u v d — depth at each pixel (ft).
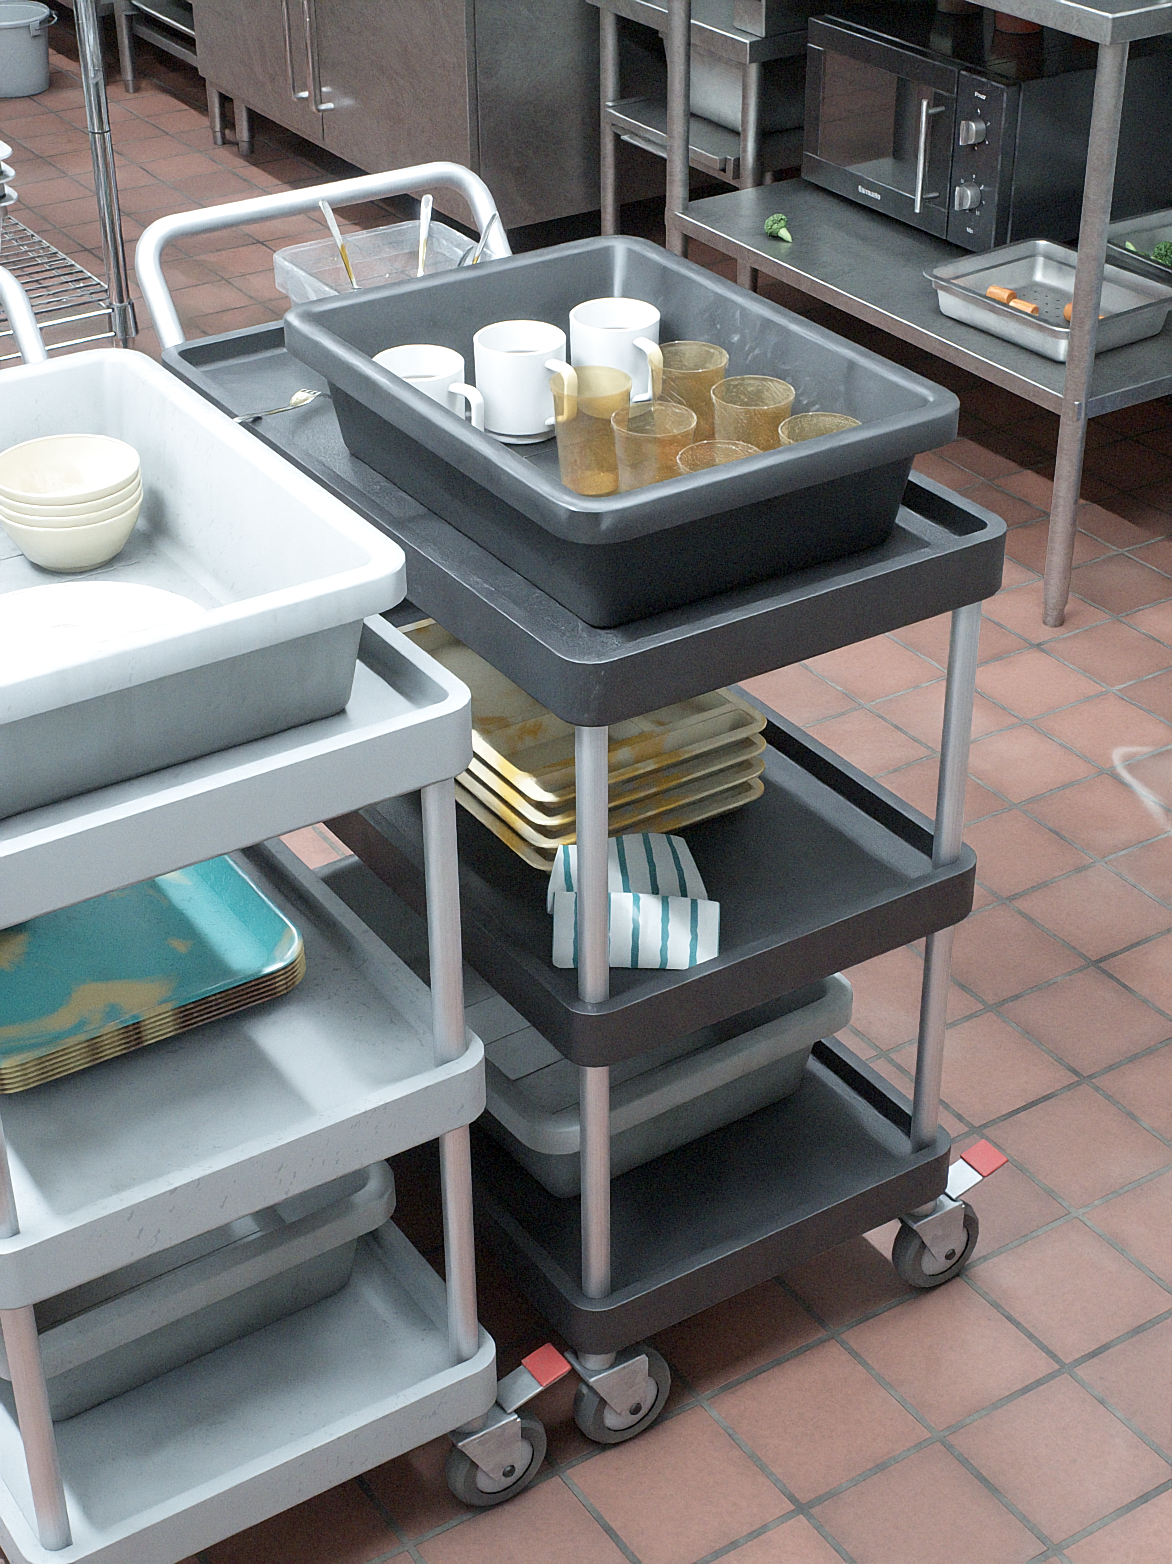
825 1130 7.868
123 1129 6.249
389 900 8.569
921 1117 7.614
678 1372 7.734
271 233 16.928
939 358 14.887
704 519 6.205
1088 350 11.176
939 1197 7.875
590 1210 6.938
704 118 14.846
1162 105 12.974
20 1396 6.061
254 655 5.633
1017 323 11.809
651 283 7.432
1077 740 11.021
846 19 13.421
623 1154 7.612
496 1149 7.803
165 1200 5.942
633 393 7.320
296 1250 6.866
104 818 5.366
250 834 5.587
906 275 12.743
